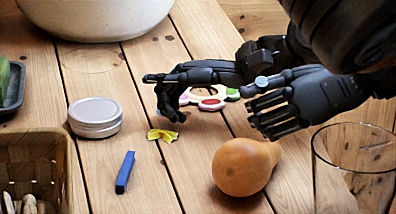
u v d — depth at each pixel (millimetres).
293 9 552
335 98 827
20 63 1168
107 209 903
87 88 1151
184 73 1019
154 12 1270
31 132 883
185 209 909
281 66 982
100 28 1243
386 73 809
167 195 930
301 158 1010
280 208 916
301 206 921
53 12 1229
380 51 561
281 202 926
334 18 522
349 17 515
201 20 1381
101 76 1186
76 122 1024
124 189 929
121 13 1230
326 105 826
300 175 976
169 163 989
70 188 789
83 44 1280
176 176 965
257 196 935
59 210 847
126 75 1191
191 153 1011
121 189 929
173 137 1041
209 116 1094
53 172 898
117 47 1275
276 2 1847
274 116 839
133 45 1283
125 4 1222
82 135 1032
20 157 891
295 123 835
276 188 951
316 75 829
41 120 1069
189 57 1253
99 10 1216
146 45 1285
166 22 1368
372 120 2091
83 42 1284
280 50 982
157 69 1212
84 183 965
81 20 1229
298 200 931
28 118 1072
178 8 1424
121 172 946
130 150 1012
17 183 899
